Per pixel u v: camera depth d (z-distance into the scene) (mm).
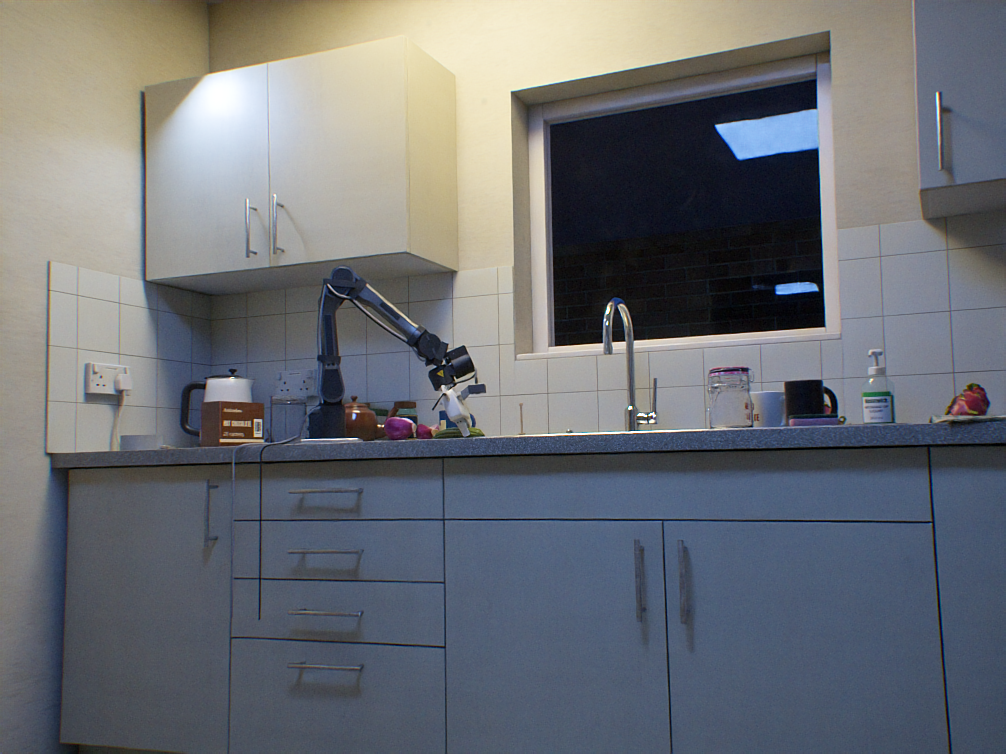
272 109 2936
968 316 2458
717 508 2084
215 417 2753
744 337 2799
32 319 2726
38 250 2757
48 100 2821
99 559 2717
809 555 2008
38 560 2706
